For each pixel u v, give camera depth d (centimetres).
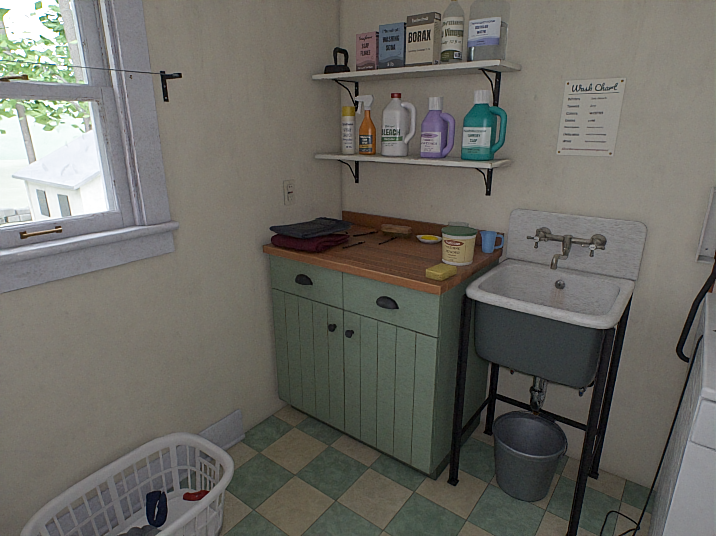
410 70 180.1
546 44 169.1
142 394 172.1
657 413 177.2
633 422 183.5
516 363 158.0
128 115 148.7
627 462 188.9
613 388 180.0
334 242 201.8
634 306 172.8
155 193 159.8
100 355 156.4
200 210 177.7
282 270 204.5
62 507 148.6
